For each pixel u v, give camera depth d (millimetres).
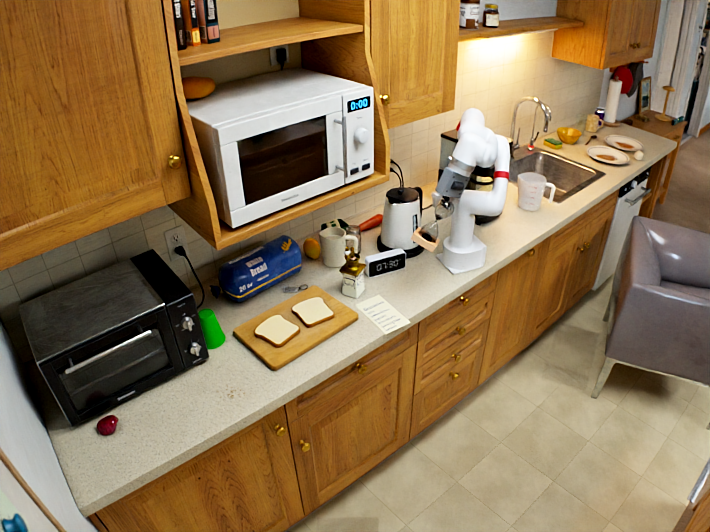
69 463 1142
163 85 1074
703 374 2036
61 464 1137
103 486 1095
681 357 2051
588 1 2316
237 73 1522
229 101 1306
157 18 994
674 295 1949
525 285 2210
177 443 1212
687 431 2188
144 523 1269
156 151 1133
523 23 2180
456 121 2326
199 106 1284
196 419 1278
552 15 2500
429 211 2167
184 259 1687
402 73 1537
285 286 1752
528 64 2521
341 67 1512
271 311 1611
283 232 1930
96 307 1269
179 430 1247
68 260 1406
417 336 1763
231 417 1286
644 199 3104
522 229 2035
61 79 919
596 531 1826
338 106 1331
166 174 1176
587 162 2613
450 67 1665
